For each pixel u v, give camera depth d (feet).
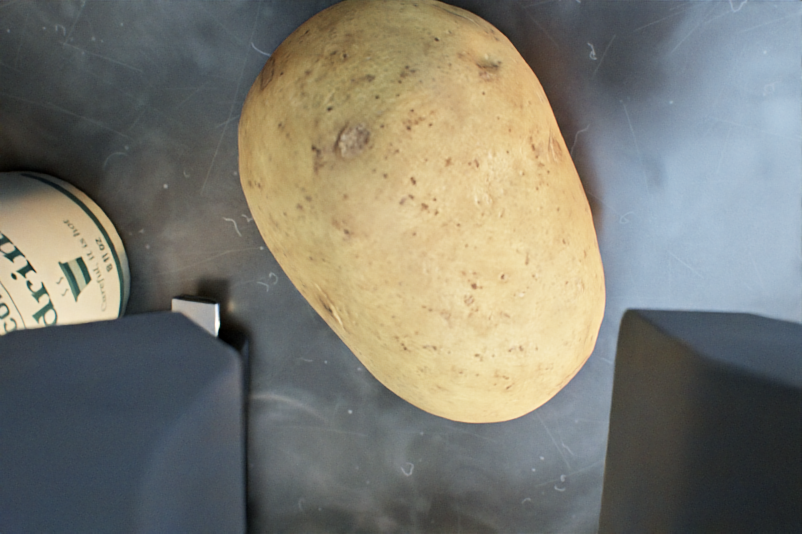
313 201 0.670
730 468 0.219
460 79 0.667
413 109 0.653
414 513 1.011
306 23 0.719
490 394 0.739
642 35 0.820
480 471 0.981
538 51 0.841
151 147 0.941
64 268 0.854
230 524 0.212
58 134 0.956
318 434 1.004
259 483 1.038
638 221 0.870
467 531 1.006
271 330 0.977
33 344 0.247
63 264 0.855
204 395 0.186
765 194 0.841
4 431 0.168
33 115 0.955
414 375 0.736
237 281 0.968
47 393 0.193
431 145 0.655
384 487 1.009
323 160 0.661
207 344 0.234
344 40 0.678
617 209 0.870
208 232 0.957
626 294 0.893
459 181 0.663
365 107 0.655
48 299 0.814
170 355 0.224
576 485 0.964
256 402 1.007
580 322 0.737
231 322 0.984
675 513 0.242
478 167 0.665
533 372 0.736
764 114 0.820
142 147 0.943
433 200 0.662
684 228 0.864
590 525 0.975
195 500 0.180
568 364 0.751
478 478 0.983
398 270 0.681
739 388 0.214
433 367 0.724
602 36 0.826
